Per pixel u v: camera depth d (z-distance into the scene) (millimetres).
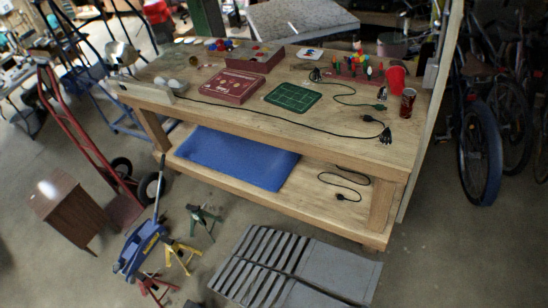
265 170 1814
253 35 2765
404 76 1266
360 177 1713
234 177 1856
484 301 1341
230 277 1642
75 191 1634
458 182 1880
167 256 1724
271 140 1281
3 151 3119
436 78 1016
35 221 2215
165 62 1854
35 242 2057
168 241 1612
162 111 1595
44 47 3049
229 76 1514
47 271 1858
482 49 2138
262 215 1956
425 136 1221
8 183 2649
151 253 1870
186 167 1996
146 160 2517
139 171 2434
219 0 4988
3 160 2976
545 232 1503
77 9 6616
